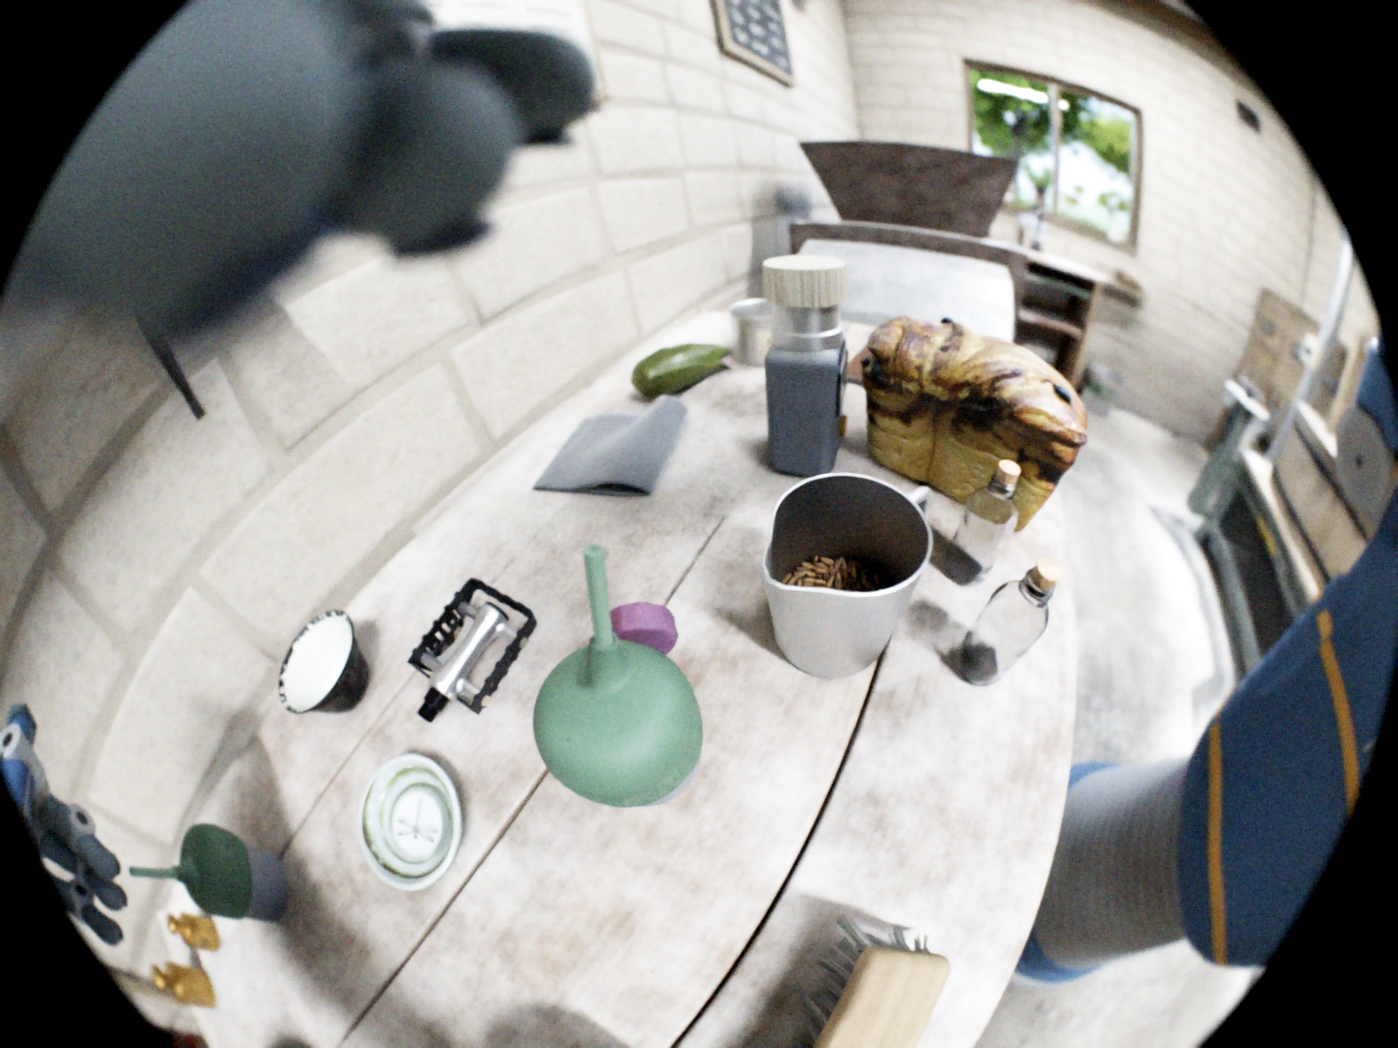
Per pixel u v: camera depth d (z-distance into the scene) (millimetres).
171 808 125
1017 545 280
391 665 298
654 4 337
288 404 256
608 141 448
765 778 208
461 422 444
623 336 644
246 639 251
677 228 661
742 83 637
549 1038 100
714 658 269
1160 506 1147
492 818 205
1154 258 966
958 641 240
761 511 358
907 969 82
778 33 617
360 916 142
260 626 265
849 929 126
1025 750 175
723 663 265
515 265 425
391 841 181
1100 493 1303
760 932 146
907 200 758
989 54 766
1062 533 276
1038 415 210
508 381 482
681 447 445
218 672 218
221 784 200
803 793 197
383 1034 74
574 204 458
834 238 802
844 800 189
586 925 156
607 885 173
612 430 482
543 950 144
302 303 234
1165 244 846
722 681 256
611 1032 106
